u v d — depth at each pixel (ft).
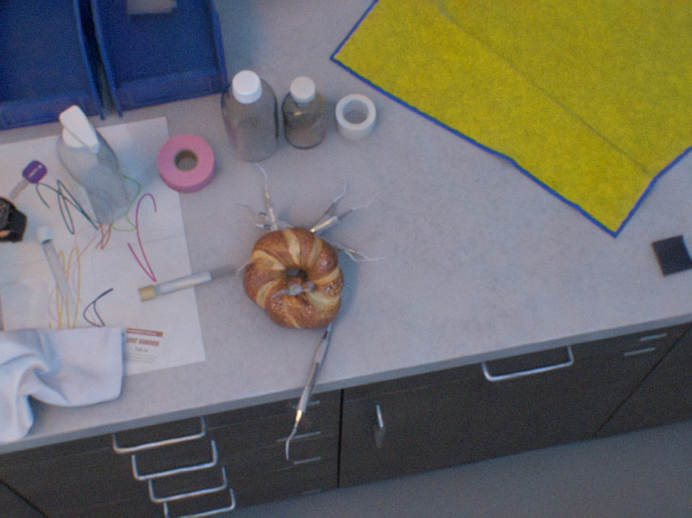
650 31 4.847
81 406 4.314
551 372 5.207
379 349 4.394
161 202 4.585
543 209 4.587
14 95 4.719
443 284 4.481
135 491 5.764
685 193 4.613
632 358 5.260
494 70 4.762
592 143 4.642
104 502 5.854
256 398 4.366
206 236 4.540
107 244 4.525
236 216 4.568
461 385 5.108
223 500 6.380
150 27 4.827
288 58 4.802
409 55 4.802
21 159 4.642
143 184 4.610
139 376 4.353
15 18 4.837
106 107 4.722
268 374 4.359
